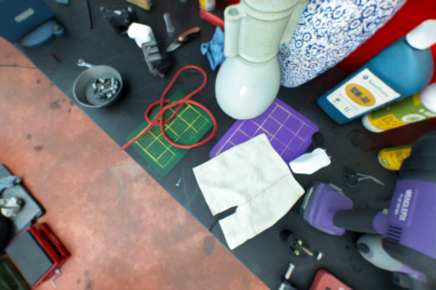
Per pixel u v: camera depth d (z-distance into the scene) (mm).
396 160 369
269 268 348
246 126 435
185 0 562
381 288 336
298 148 417
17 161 1287
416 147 224
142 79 481
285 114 443
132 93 469
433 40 230
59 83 480
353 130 431
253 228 348
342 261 350
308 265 348
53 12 512
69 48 516
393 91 292
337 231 307
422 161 205
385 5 221
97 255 1103
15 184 1211
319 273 334
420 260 167
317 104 453
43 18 502
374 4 219
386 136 426
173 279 1061
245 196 374
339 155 413
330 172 402
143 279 1063
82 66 496
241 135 428
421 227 177
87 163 1277
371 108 344
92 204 1193
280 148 417
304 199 378
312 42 291
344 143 422
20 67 1536
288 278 342
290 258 352
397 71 271
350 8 229
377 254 305
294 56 340
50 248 1052
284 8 174
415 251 171
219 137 430
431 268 162
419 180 198
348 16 237
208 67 491
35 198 1209
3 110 1413
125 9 469
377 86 308
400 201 202
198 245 1114
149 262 1089
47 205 1195
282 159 409
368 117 418
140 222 1157
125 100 463
